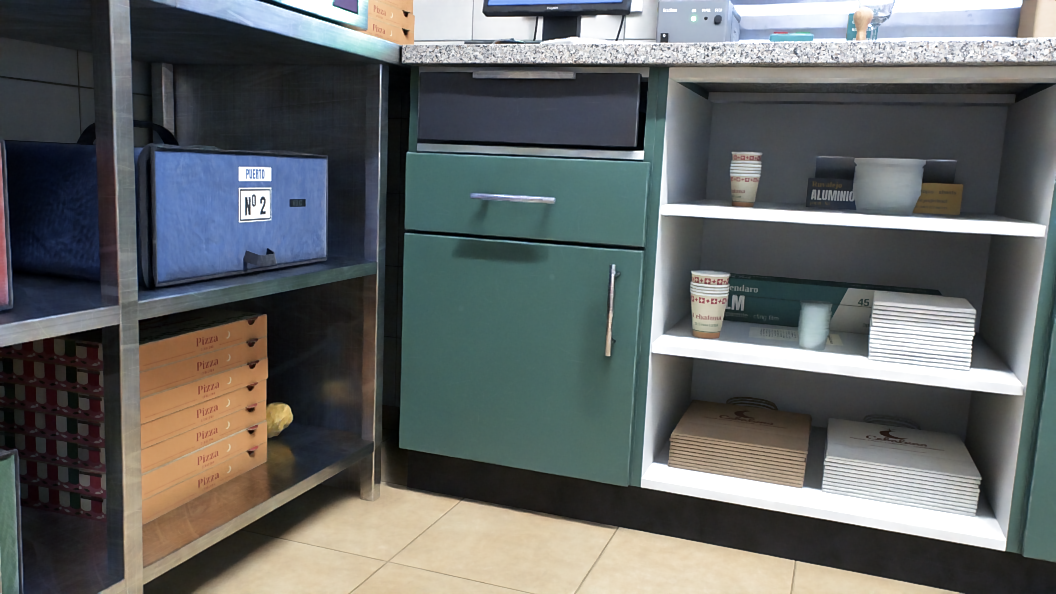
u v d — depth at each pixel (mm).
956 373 1491
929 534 1493
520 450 1719
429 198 1718
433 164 1706
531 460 1713
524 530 1683
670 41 1733
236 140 1837
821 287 1847
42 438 1355
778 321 1886
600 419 1652
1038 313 1394
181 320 1494
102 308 1087
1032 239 1476
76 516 1354
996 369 1539
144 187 1222
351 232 1769
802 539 1598
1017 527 1444
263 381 1598
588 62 1553
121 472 1146
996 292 1756
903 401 1989
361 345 1795
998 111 1852
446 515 1738
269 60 1701
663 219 1625
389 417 2381
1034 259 1445
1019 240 1583
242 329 1524
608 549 1616
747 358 1573
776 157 2017
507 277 1681
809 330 1643
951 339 1515
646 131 1572
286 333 1855
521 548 1604
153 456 1344
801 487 1645
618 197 1585
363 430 1776
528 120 1631
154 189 1222
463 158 1682
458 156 1685
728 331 1790
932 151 1904
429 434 1786
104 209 1099
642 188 1568
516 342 1692
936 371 1499
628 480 1653
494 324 1704
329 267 1584
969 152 1880
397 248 2415
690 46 1488
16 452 1056
